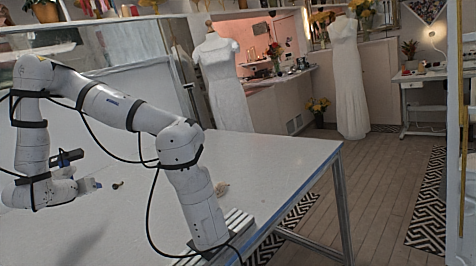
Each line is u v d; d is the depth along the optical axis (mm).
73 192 755
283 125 3394
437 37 2772
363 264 1485
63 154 814
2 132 1218
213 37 2035
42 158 606
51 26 1496
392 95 3181
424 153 2464
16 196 578
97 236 852
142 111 584
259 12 3104
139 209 964
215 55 2014
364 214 1877
